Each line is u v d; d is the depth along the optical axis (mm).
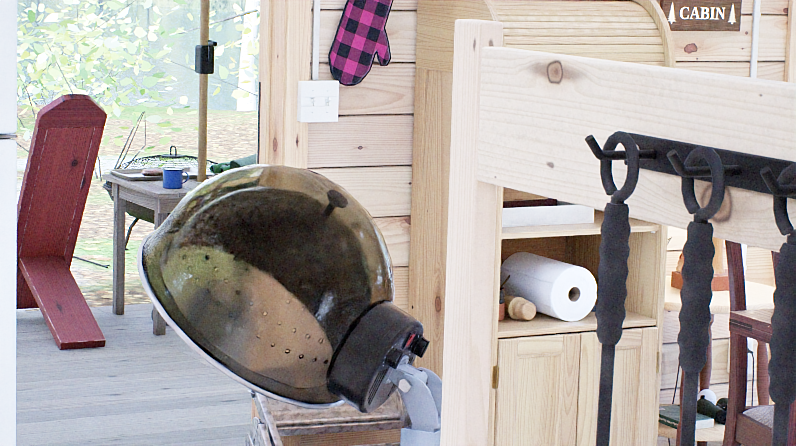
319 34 5584
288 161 5575
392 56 5703
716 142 1359
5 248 4486
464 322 1668
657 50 5587
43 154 7962
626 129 1451
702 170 1313
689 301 1322
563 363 5526
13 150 4463
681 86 1391
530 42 5395
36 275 8203
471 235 1652
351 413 5610
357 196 5713
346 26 5574
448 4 5540
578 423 5580
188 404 7059
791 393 1245
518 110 1579
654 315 5685
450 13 5533
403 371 2922
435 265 5678
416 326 2927
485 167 1627
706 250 1317
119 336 8188
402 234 5801
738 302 5250
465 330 1667
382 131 5722
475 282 1656
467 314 1663
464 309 1667
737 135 1338
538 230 5472
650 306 5701
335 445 5794
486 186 1648
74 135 7961
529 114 1565
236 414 6936
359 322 2894
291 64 5538
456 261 1675
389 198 5764
